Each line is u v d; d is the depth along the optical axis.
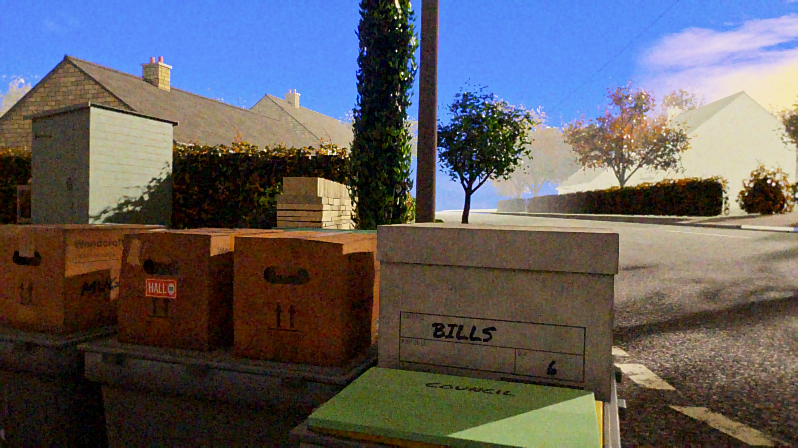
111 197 9.098
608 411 0.804
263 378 0.984
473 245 0.904
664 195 21.035
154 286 1.117
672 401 1.854
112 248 1.306
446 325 0.926
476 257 0.903
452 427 0.677
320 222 4.743
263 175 10.834
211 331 1.095
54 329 1.204
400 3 4.346
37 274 1.214
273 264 1.028
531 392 0.816
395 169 4.222
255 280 1.038
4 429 1.234
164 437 1.092
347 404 0.748
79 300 1.227
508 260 0.886
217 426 1.049
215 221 11.047
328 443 0.695
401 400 0.769
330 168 10.321
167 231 1.190
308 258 1.013
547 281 0.872
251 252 1.041
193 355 1.052
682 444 1.507
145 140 9.753
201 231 1.210
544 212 42.688
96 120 8.783
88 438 1.238
